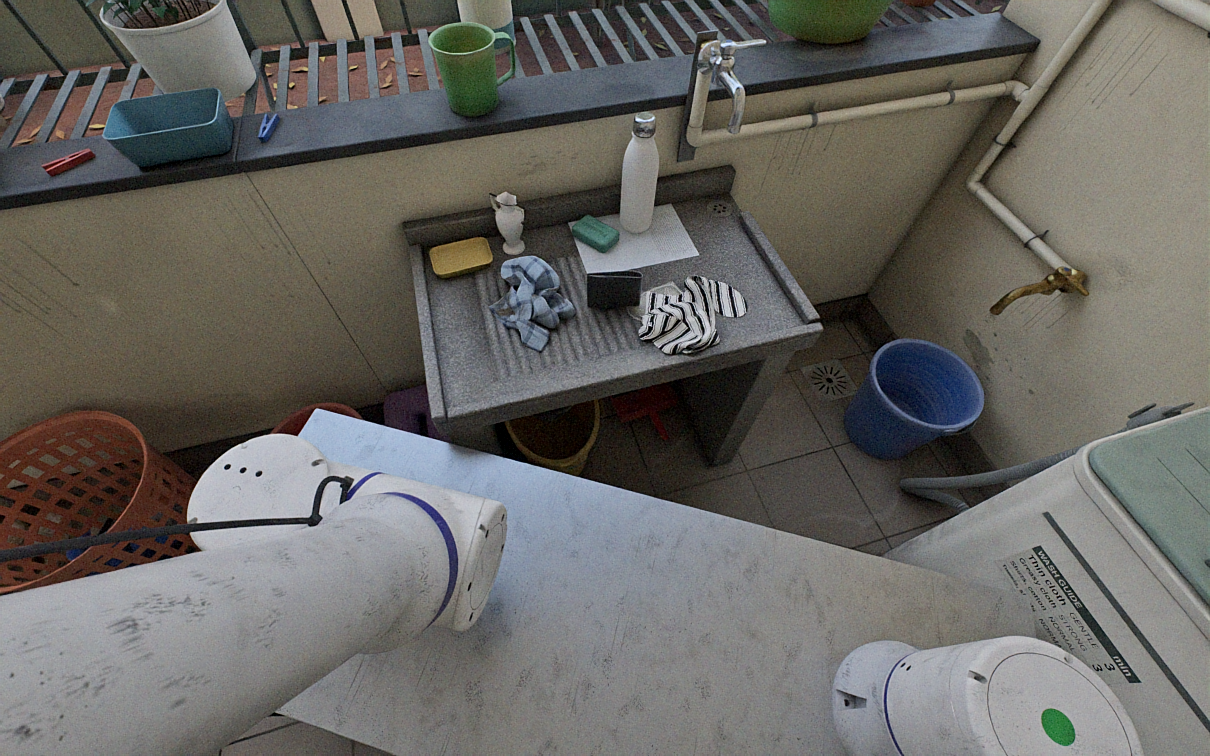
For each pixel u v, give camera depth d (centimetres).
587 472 159.2
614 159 110.4
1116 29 101.7
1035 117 119.4
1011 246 131.6
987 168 131.2
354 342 134.3
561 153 105.7
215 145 87.2
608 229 112.0
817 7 105.5
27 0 252.6
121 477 152.2
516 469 92.8
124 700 21.9
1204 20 87.7
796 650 77.5
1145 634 71.1
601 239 110.3
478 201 109.6
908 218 156.4
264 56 110.9
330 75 276.9
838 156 127.6
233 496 60.4
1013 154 126.0
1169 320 104.0
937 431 137.4
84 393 123.0
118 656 22.5
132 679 22.5
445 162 100.4
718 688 74.8
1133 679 74.0
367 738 71.2
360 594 40.1
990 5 330.4
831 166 129.8
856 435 162.0
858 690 70.0
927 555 109.2
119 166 87.3
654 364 95.2
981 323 144.8
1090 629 78.4
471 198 108.6
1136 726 75.1
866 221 151.9
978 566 96.6
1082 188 113.5
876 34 115.3
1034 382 133.9
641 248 113.2
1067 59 109.0
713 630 78.9
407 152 96.6
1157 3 93.1
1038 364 131.8
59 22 262.2
